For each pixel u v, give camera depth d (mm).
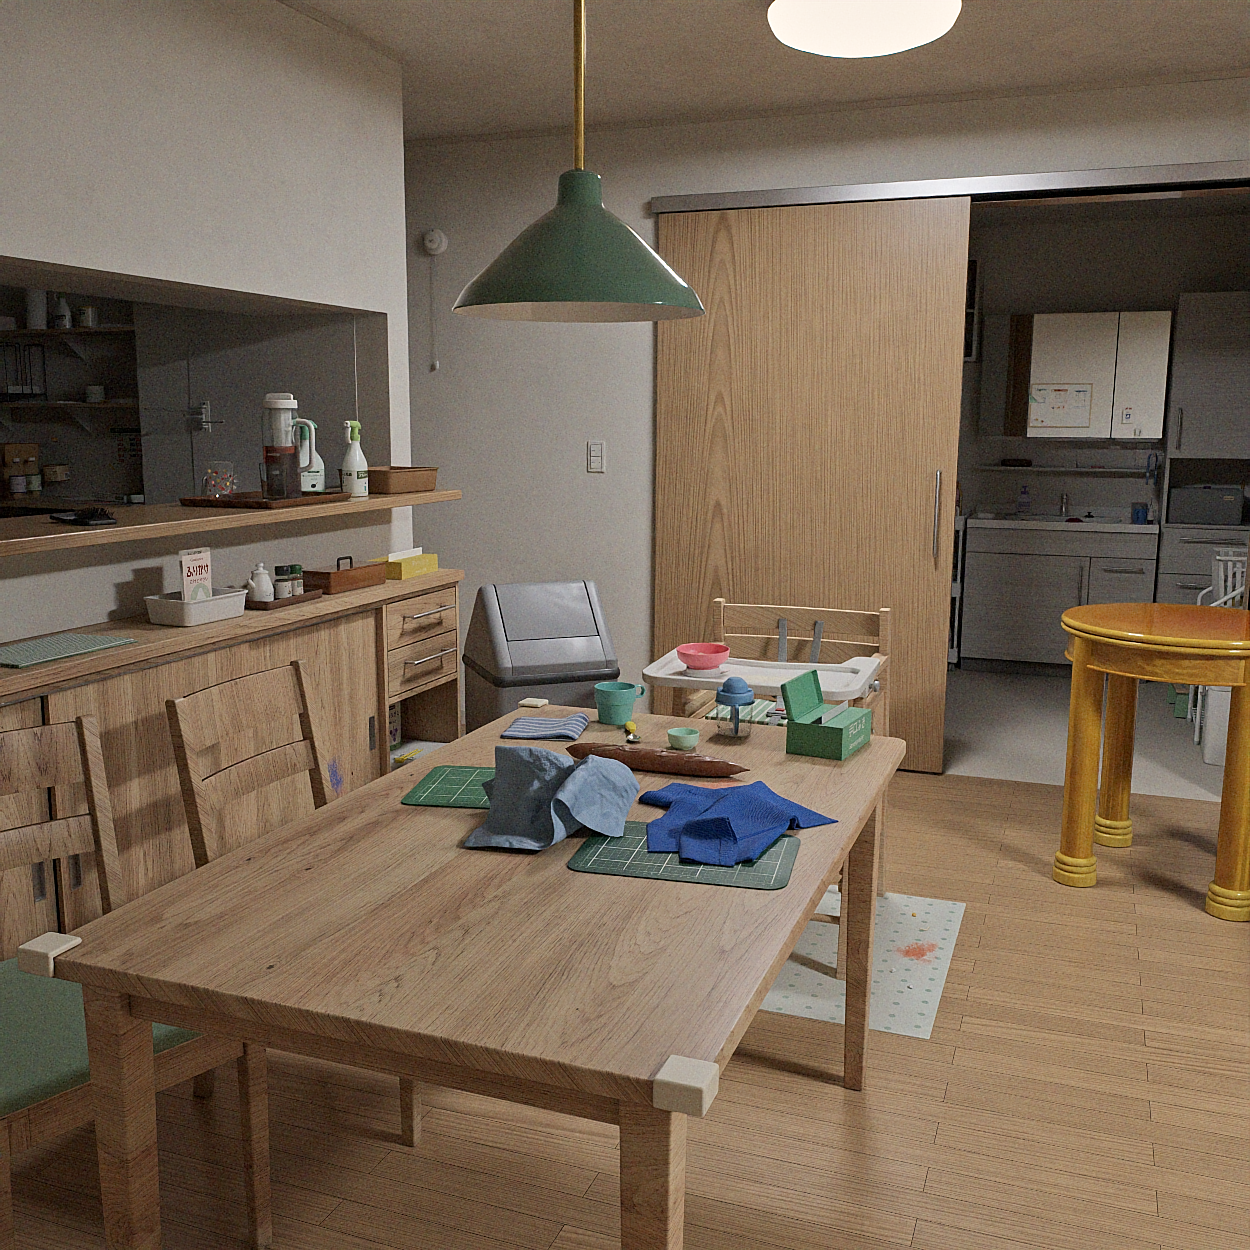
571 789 1744
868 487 4490
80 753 2130
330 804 1944
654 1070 1157
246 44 3129
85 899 2440
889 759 2215
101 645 2478
